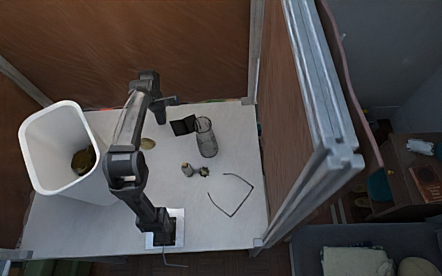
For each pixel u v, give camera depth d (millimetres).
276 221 538
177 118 1154
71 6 739
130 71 996
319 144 233
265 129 934
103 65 952
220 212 959
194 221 949
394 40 1405
